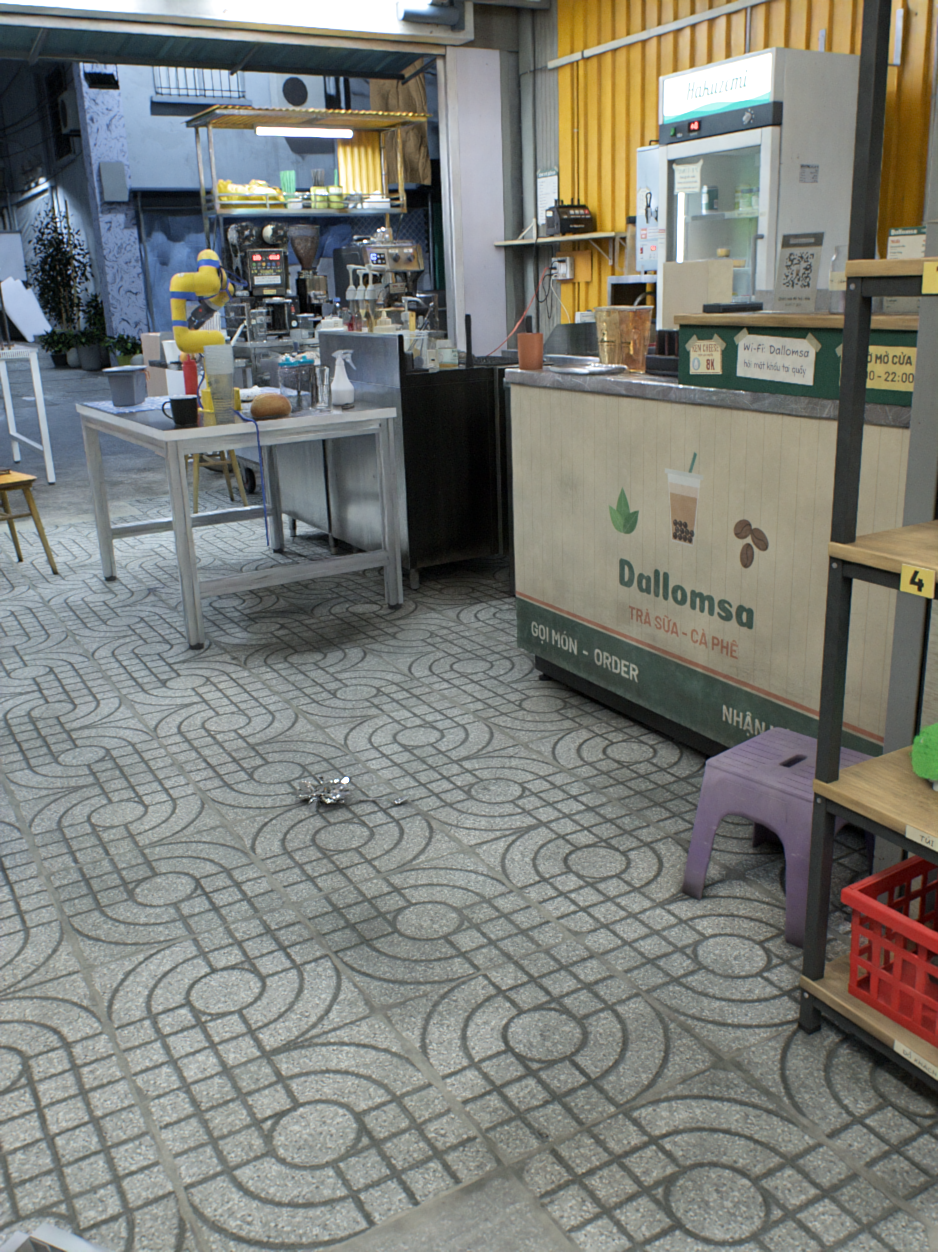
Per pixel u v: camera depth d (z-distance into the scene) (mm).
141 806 2611
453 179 6502
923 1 4221
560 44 6199
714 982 1885
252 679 3431
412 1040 1770
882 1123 1559
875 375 2009
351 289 4405
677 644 2666
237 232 5913
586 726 2977
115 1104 1653
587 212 6118
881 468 2050
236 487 6751
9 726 3128
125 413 4041
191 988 1923
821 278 4280
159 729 3067
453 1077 1684
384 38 6032
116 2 5199
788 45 4838
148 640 3853
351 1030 1799
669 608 2667
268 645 3751
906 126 4410
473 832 2430
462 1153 1536
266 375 5930
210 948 2038
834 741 1597
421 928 2076
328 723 3064
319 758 2840
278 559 4928
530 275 6830
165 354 5943
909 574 1410
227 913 2150
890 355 1973
